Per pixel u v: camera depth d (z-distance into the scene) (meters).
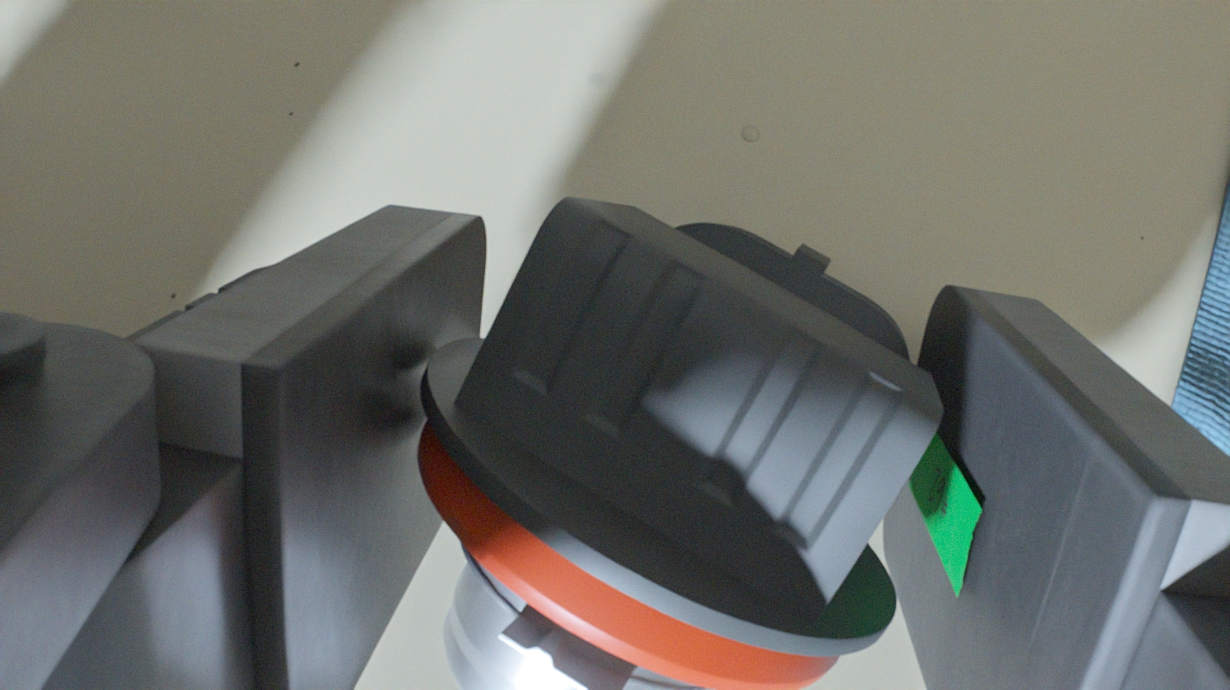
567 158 0.088
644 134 0.088
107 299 0.086
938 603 0.056
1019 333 0.053
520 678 0.052
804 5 0.092
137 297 0.086
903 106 0.088
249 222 0.088
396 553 0.055
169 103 0.093
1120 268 0.082
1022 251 0.083
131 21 0.096
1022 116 0.087
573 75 0.091
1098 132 0.087
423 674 0.075
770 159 0.087
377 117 0.091
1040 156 0.086
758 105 0.089
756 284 0.054
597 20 0.093
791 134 0.088
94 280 0.087
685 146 0.088
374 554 0.050
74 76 0.095
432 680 0.075
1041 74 0.089
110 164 0.091
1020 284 0.082
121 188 0.090
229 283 0.056
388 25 0.094
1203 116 0.087
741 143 0.088
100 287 0.087
